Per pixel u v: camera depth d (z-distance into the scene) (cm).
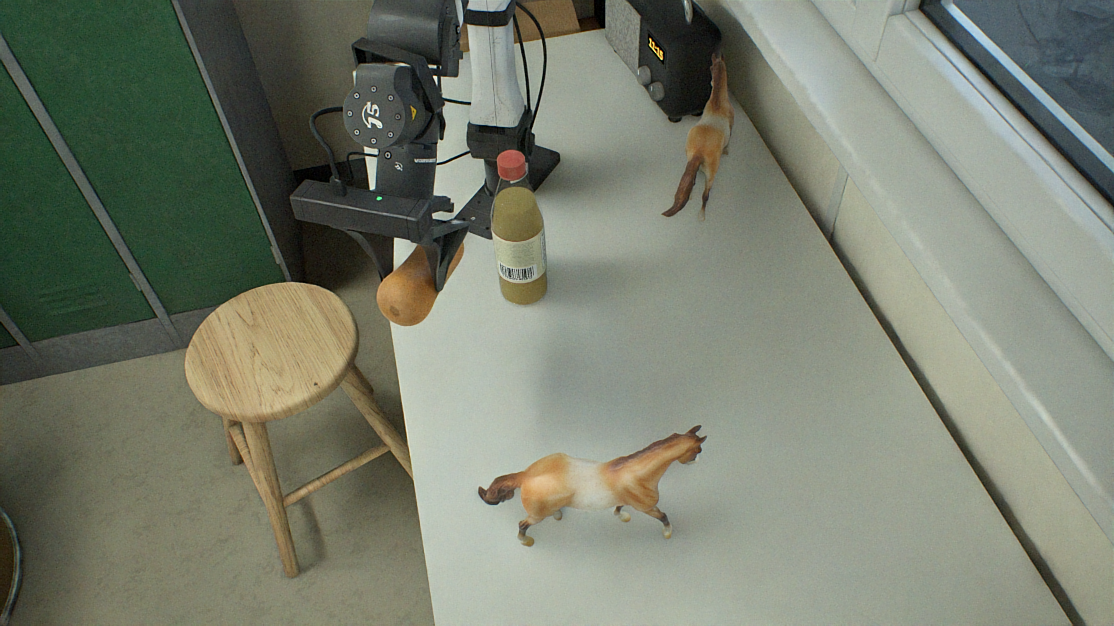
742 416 100.7
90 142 161.7
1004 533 90.0
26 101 153.6
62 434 192.9
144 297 192.7
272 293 156.4
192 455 187.8
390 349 204.4
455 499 95.4
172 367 203.8
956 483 93.9
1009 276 81.6
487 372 106.4
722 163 129.8
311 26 208.9
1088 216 72.3
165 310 197.3
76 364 203.0
